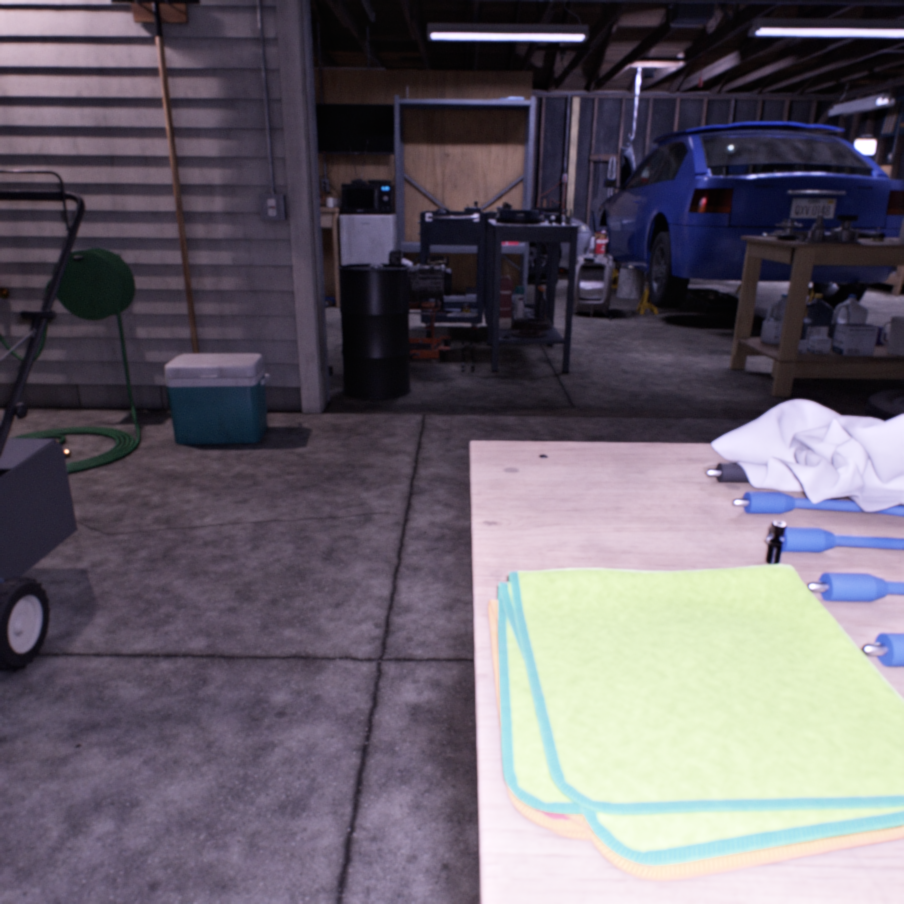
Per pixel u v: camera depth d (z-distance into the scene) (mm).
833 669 304
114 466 2763
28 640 1601
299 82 2983
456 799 1252
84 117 3045
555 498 499
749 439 552
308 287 3268
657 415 3501
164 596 1874
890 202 5156
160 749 1357
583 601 350
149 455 2883
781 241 3759
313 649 1662
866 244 3580
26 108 3038
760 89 10342
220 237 3204
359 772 1308
